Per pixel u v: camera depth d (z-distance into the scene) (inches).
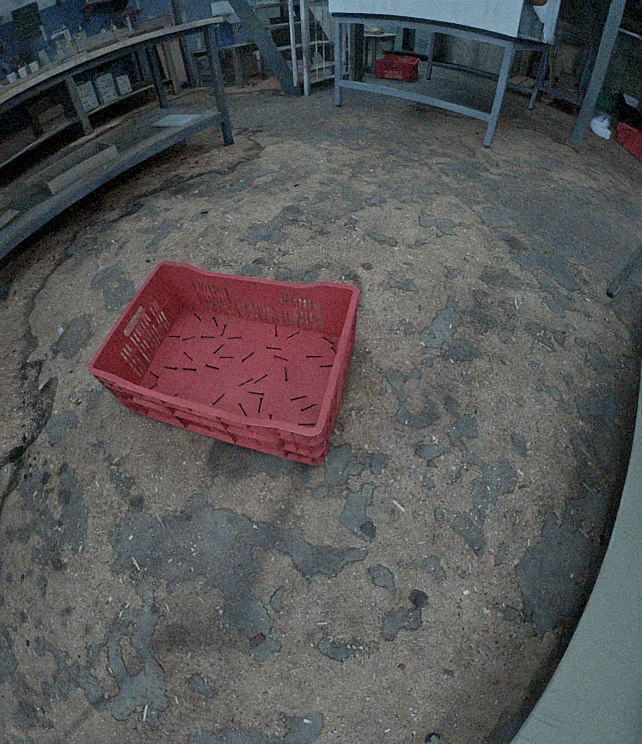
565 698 12.00
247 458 31.95
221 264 47.76
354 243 49.14
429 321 40.41
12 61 70.62
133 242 52.99
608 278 44.92
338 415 34.14
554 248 48.81
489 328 39.56
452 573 25.15
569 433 31.31
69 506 28.91
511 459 30.42
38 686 17.82
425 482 29.91
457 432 32.45
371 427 33.27
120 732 16.75
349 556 26.65
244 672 21.20
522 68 153.73
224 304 39.46
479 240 49.46
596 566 23.34
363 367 37.15
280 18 105.70
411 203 55.46
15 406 35.46
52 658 19.92
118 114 112.60
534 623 21.59
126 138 62.47
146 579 25.43
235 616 23.94
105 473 31.05
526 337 38.62
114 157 55.12
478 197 57.20
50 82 34.42
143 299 34.25
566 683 12.62
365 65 136.74
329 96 97.91
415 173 62.22
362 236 50.08
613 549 17.09
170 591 24.95
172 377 36.67
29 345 41.39
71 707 17.31
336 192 57.90
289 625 23.53
